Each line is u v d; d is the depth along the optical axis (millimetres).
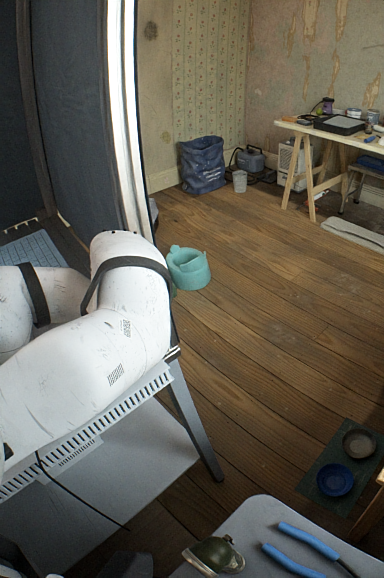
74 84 556
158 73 2637
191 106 3081
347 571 334
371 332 1822
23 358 189
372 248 2576
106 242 332
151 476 775
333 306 1984
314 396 1414
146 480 757
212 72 3149
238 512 404
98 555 585
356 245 2610
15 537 418
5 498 261
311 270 2273
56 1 527
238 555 305
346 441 1206
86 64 487
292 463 1103
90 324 243
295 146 2690
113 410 466
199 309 1804
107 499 656
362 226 2881
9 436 154
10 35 669
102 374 215
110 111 384
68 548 471
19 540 417
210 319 1751
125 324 277
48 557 419
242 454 1103
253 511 411
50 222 942
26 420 170
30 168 872
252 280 2106
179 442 912
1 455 96
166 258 1963
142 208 478
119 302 290
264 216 2849
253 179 3468
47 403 185
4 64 688
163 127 2885
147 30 2378
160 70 2642
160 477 781
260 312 1863
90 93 505
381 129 2560
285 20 3084
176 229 2499
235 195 3137
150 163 2884
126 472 759
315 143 3393
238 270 2173
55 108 681
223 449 1107
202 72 3045
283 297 2003
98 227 709
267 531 383
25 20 671
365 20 2684
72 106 598
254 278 2124
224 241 2448
